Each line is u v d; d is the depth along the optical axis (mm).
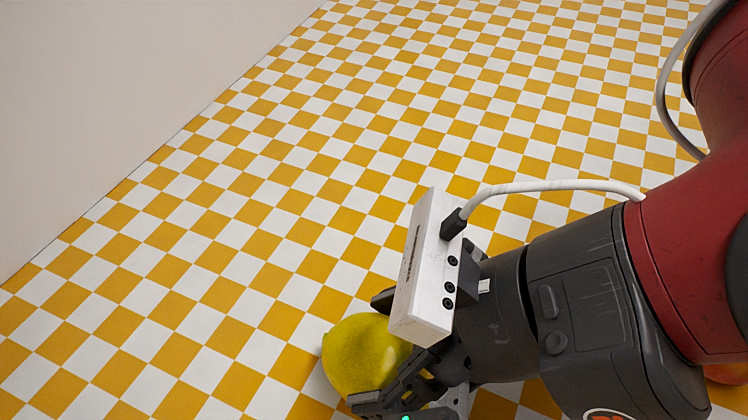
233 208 546
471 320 263
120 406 401
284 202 551
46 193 494
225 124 648
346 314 454
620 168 579
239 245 510
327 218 534
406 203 547
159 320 453
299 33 807
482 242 508
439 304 233
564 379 209
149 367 422
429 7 861
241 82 713
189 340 439
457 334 295
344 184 569
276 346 433
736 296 175
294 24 809
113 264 497
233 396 404
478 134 626
